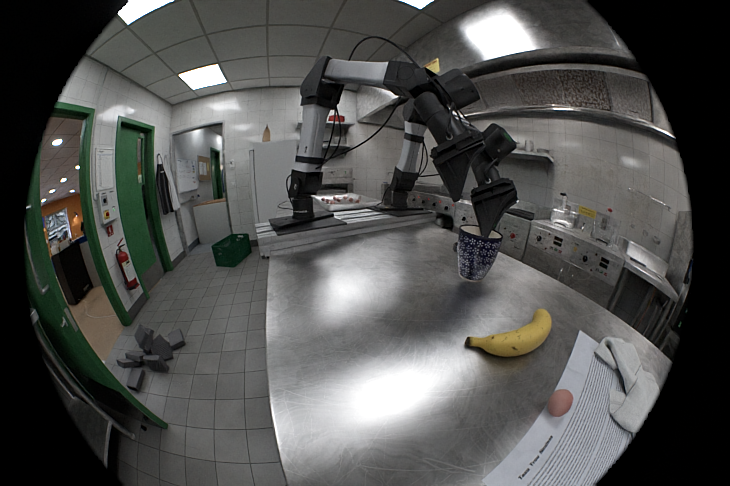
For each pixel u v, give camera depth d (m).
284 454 0.082
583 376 0.082
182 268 2.070
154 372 0.625
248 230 2.808
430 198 2.074
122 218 0.941
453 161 0.293
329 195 1.374
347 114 2.734
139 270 1.273
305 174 0.464
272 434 0.581
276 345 0.195
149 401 0.415
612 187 0.556
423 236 0.582
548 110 0.919
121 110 0.514
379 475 0.071
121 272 0.872
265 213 2.281
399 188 0.697
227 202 2.513
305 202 0.521
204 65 1.019
